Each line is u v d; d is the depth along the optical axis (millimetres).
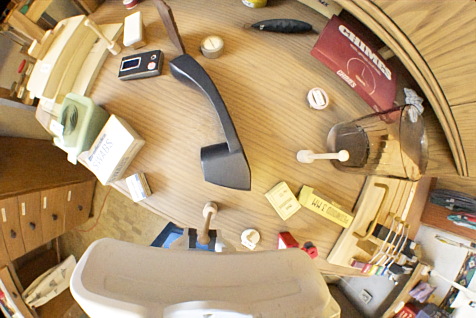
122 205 864
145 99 232
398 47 98
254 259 123
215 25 239
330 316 75
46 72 120
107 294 54
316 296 85
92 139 190
